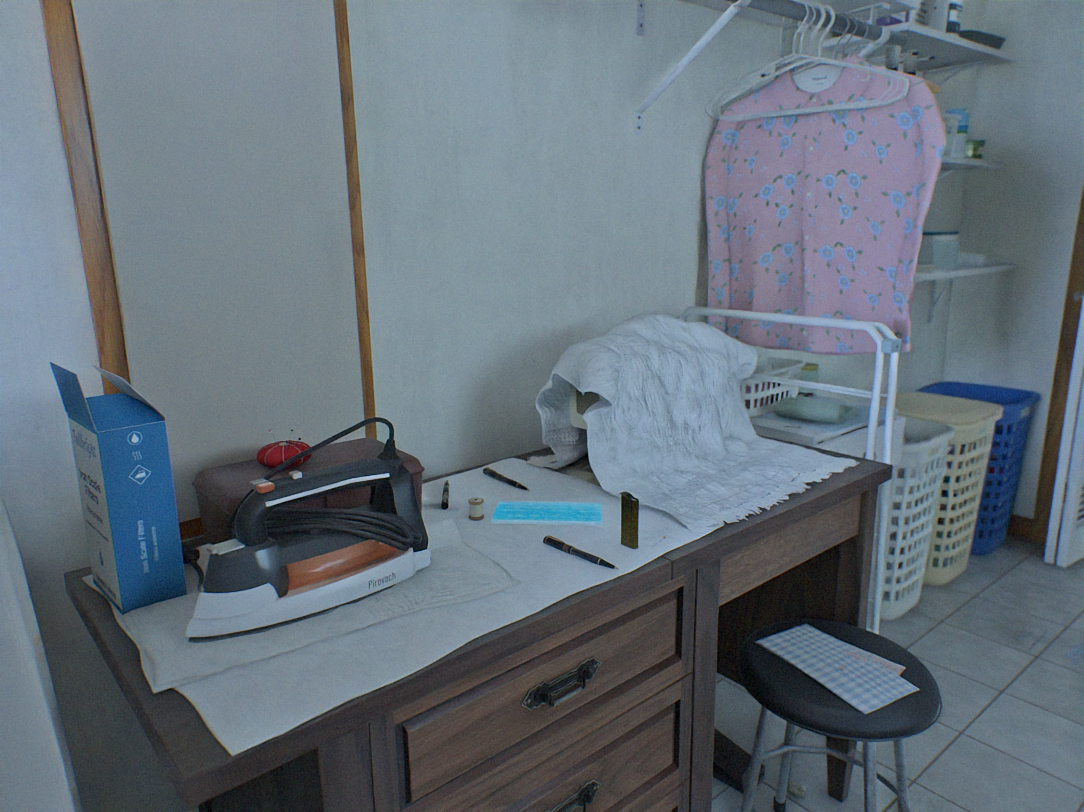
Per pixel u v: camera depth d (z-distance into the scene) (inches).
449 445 61.63
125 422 35.51
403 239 55.86
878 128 65.62
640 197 71.25
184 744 27.61
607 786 42.66
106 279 43.41
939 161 62.47
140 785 50.18
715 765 67.72
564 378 53.34
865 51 74.47
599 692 40.87
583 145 65.64
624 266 71.39
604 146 67.24
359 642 33.83
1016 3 107.71
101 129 41.56
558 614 36.47
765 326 76.02
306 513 37.89
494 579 39.15
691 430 58.24
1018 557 110.57
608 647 40.74
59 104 40.84
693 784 48.28
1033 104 107.88
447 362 60.16
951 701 77.90
